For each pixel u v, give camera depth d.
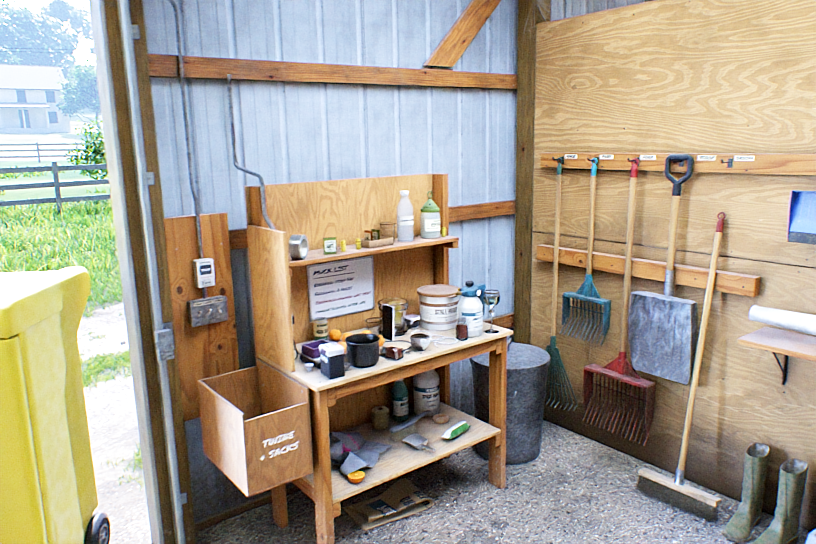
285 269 2.571
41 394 2.393
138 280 2.555
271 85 2.968
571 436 3.893
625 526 2.996
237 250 2.987
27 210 16.276
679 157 3.071
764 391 2.987
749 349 3.014
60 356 2.553
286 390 2.690
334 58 3.154
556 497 3.250
